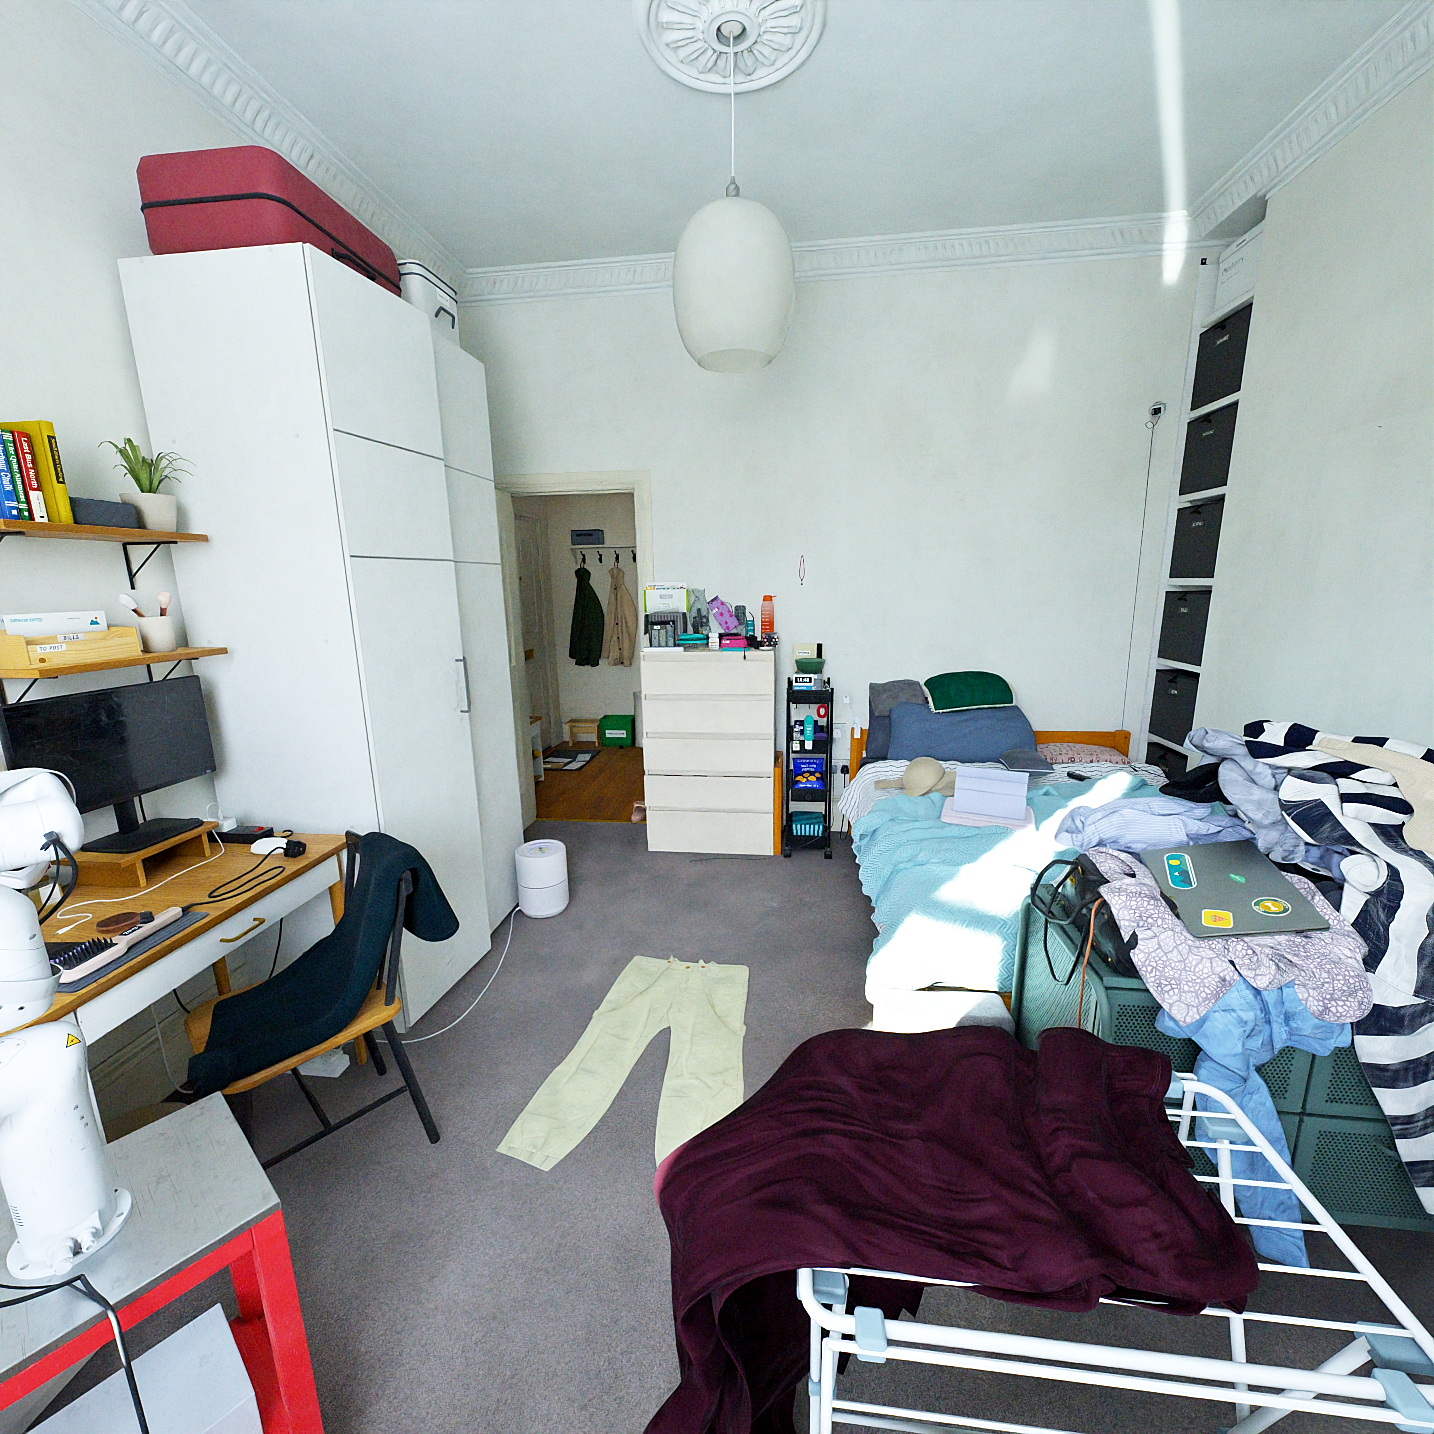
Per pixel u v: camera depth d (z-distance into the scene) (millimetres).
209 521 1912
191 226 1755
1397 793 1252
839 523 3575
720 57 2026
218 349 1802
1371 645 2171
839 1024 2223
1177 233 3069
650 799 3579
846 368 3409
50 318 1650
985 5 1874
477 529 2637
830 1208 724
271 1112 1892
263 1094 1959
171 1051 1969
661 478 3642
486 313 3573
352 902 1758
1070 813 1657
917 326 3327
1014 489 3431
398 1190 1640
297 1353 1004
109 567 1798
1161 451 3310
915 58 2061
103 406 1778
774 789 3520
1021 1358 1266
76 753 1580
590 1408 1201
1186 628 3223
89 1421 992
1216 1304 1353
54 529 1481
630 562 5872
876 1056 961
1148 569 3432
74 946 1359
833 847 3690
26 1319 805
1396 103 2101
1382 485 2137
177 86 1977
